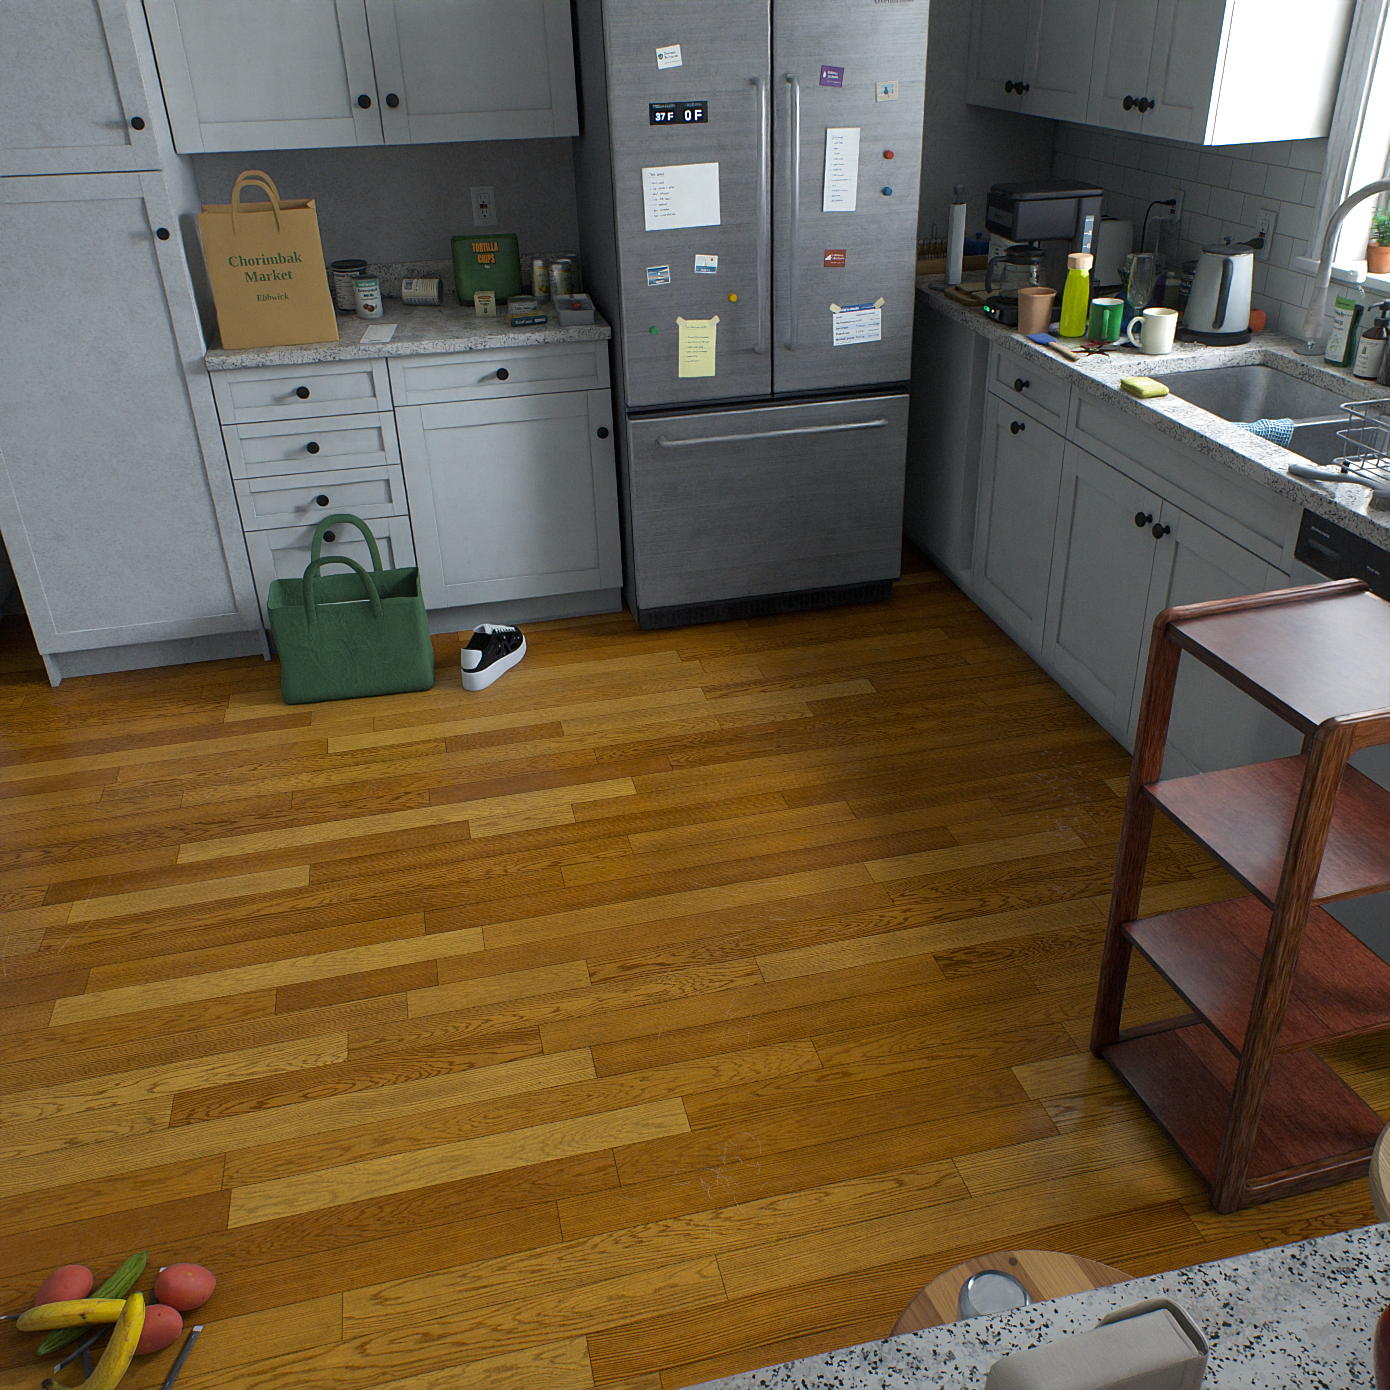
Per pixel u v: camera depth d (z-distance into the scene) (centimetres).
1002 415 358.5
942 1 403.7
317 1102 234.0
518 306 375.4
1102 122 342.5
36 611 365.7
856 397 373.4
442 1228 209.5
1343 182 305.7
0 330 331.9
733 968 262.3
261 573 375.1
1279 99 301.4
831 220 348.3
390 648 361.8
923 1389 87.3
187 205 354.8
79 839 309.6
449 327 366.2
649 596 387.1
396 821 312.3
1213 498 270.1
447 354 358.8
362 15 340.9
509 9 348.7
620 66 319.2
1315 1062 231.0
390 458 368.3
